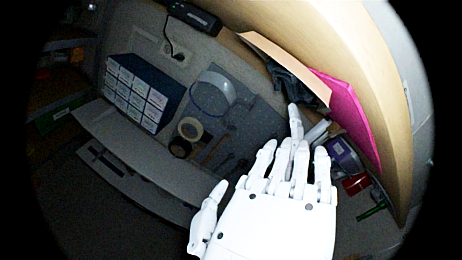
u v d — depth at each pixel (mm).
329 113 276
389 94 51
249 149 633
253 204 83
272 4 66
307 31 69
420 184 113
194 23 268
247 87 494
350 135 221
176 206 834
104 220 810
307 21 58
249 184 105
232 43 403
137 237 912
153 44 443
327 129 293
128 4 340
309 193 76
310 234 52
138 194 721
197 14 254
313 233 52
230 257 55
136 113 459
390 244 214
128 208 1047
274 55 146
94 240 633
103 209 867
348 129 199
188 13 252
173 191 581
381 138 85
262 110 520
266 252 52
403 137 61
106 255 618
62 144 454
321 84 128
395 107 53
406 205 115
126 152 547
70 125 564
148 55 470
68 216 584
